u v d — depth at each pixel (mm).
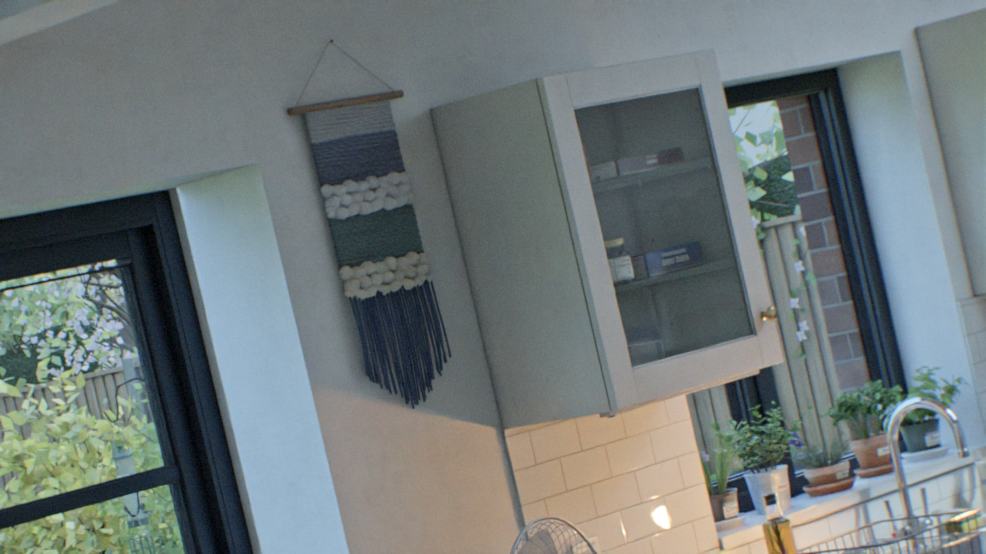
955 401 7282
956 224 7268
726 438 6691
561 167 5799
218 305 5853
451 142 6000
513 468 6057
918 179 7231
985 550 6908
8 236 5598
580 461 6201
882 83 7251
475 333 6042
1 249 5583
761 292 6178
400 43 5996
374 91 5928
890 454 6806
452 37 6105
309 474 5758
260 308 5764
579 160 5833
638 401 5865
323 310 5755
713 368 6039
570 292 5846
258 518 5895
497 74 6186
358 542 5741
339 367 5765
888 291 7361
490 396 6050
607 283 5845
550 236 5855
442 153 6025
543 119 5807
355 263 5811
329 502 5732
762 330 6165
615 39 6463
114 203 5788
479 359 6041
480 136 5938
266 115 5715
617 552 6245
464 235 6026
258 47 5723
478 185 5970
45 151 5328
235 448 5903
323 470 5726
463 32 6130
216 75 5638
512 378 6008
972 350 7232
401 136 5965
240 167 5690
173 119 5549
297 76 5785
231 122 5649
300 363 5712
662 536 6352
